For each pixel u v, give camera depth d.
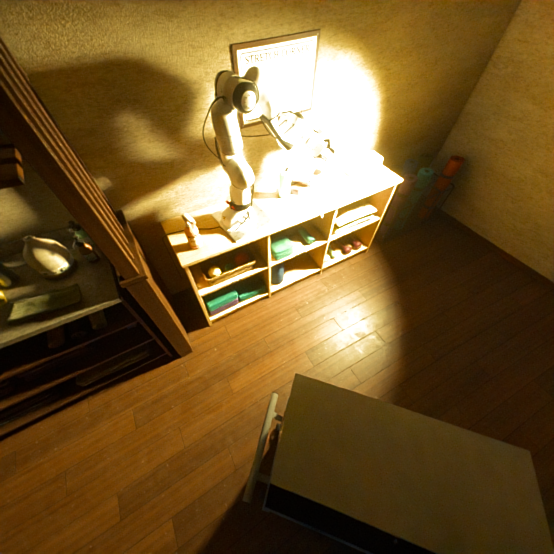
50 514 1.509
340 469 0.714
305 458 0.725
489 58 2.132
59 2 0.956
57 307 1.224
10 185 1.012
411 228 2.754
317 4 1.313
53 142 0.877
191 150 1.467
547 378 1.941
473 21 1.826
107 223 1.113
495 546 0.648
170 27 1.117
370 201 2.269
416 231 2.771
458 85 2.165
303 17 1.318
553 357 2.028
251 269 1.900
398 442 0.751
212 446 1.663
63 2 0.959
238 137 1.264
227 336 2.065
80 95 1.127
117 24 1.047
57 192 0.863
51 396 1.691
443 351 2.028
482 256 2.577
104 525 1.481
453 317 2.195
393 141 2.236
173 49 1.163
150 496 1.541
